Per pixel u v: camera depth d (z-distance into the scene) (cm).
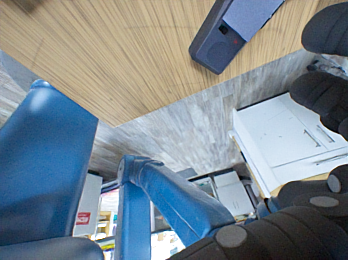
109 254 391.2
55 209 41.4
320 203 6.2
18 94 89.1
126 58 16.5
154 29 14.7
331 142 96.9
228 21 13.1
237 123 147.4
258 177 139.9
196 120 147.5
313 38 6.5
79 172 51.8
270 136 113.4
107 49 15.4
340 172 9.6
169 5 13.4
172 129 152.3
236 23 12.9
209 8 14.2
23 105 50.4
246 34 13.0
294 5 15.5
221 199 299.3
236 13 12.6
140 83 19.6
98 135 136.5
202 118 146.8
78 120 61.2
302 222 5.5
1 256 20.9
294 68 116.0
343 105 6.3
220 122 159.3
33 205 38.5
